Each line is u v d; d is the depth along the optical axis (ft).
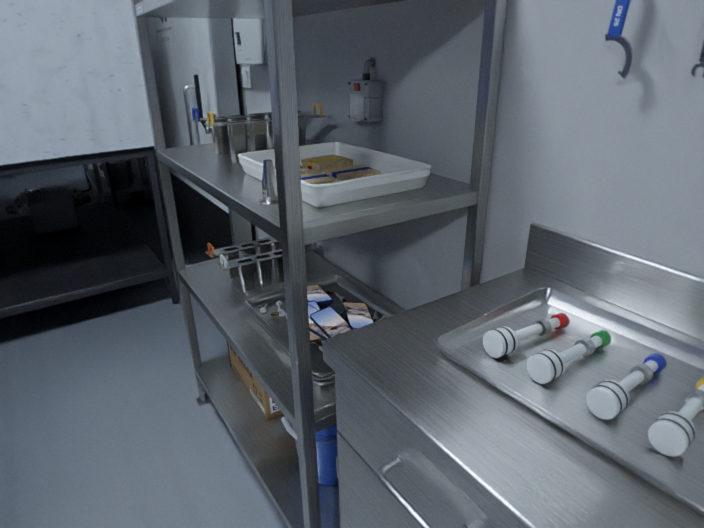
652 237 2.625
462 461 1.761
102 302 9.186
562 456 1.771
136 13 4.512
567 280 3.081
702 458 1.730
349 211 3.005
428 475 2.080
